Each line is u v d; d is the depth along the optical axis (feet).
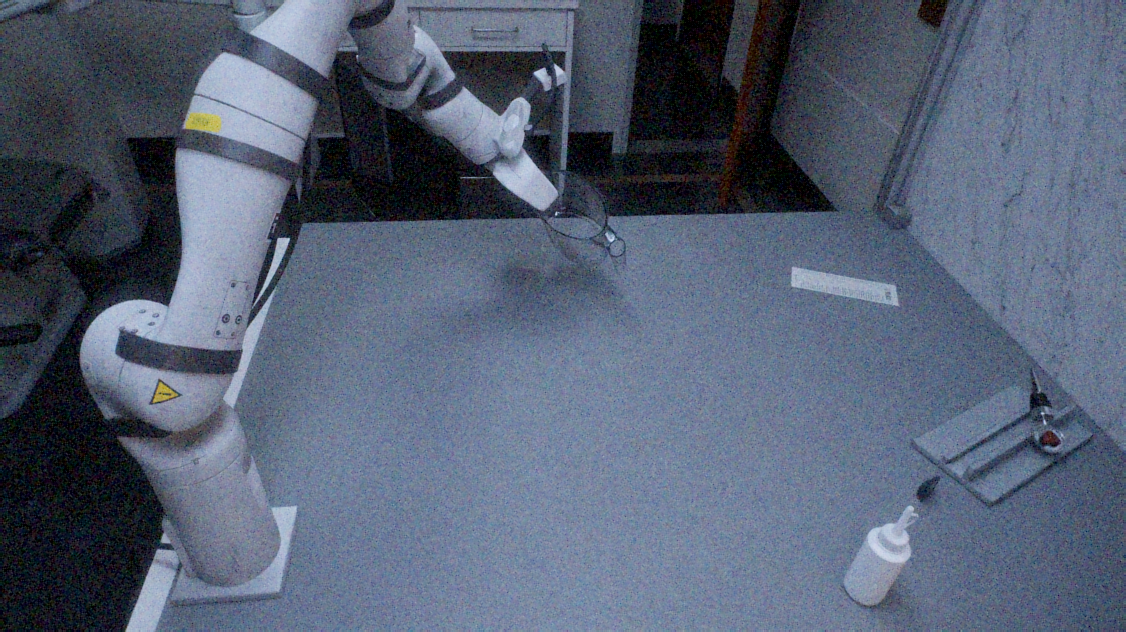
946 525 2.797
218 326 1.876
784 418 3.237
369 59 2.636
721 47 14.100
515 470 2.946
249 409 3.173
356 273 4.046
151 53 9.372
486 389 3.325
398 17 2.437
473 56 9.673
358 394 3.271
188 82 9.658
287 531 2.624
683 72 14.089
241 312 1.941
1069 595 2.571
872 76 8.195
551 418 3.189
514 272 4.105
